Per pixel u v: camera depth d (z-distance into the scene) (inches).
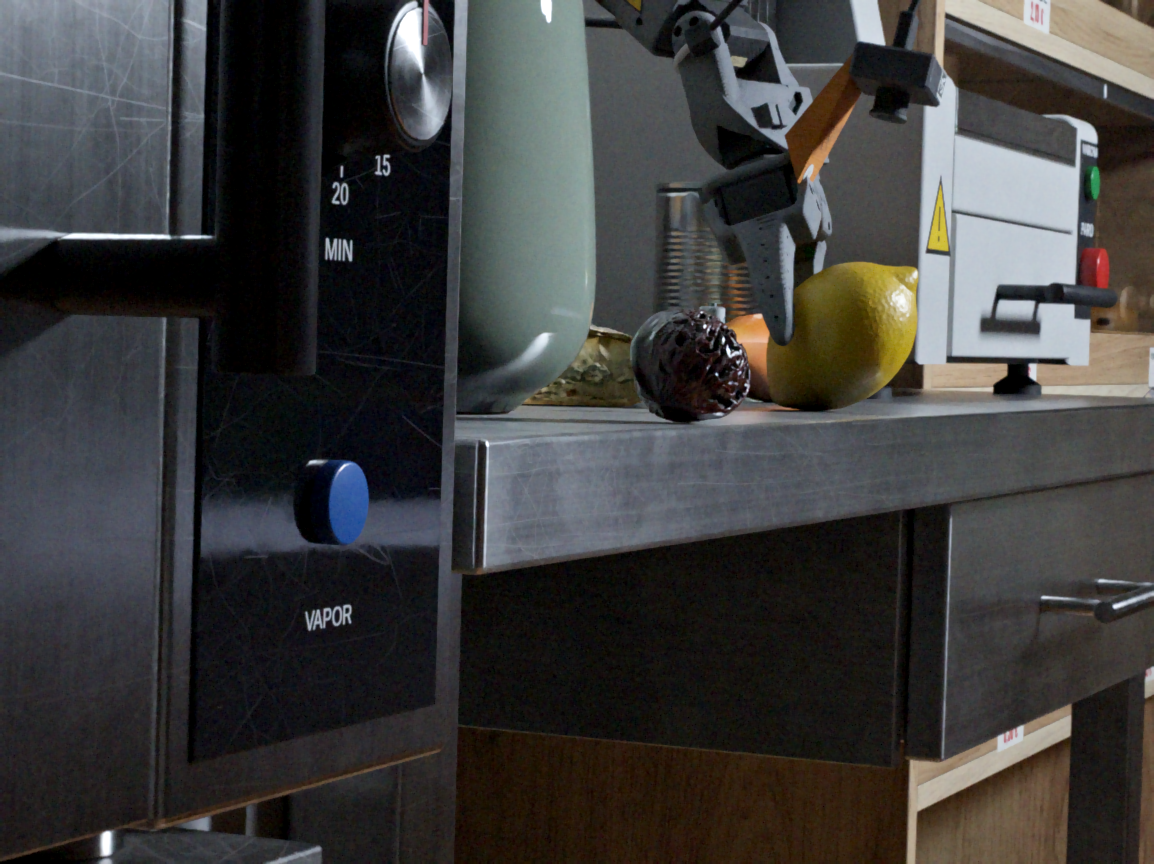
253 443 26.12
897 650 50.27
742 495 38.09
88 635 23.81
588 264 38.90
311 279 22.31
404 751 29.34
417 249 29.03
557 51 38.13
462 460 30.67
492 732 79.58
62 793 23.55
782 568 51.11
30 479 22.93
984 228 60.48
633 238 59.25
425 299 29.24
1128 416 59.74
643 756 77.60
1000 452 50.30
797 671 51.03
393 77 26.47
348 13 26.66
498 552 30.99
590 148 39.20
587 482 33.19
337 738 27.97
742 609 51.46
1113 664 62.88
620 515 34.17
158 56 24.43
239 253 22.09
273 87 22.02
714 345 37.33
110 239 22.91
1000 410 51.07
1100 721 68.74
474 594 53.80
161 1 24.44
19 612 22.87
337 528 27.26
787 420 40.54
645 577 52.27
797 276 48.40
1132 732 68.58
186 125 24.90
